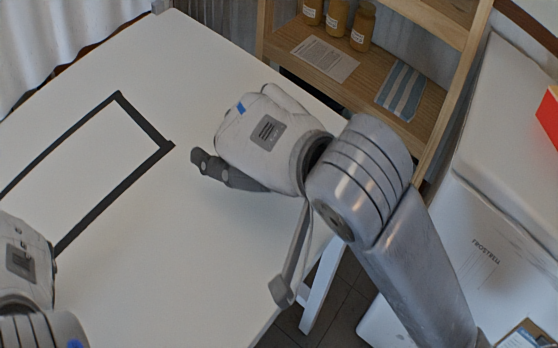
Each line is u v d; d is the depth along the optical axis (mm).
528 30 937
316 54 1326
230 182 458
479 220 648
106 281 462
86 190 546
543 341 618
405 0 905
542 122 700
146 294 460
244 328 450
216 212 549
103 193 547
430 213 739
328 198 284
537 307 617
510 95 753
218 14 1995
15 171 548
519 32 976
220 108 683
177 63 757
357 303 1333
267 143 404
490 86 758
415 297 323
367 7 1256
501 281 669
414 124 1156
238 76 744
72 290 444
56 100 667
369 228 281
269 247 523
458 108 1318
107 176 567
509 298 671
